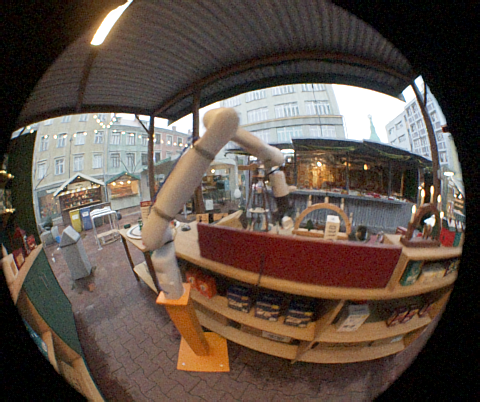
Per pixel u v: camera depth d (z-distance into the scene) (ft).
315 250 1.151
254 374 1.535
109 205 14.003
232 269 1.695
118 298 3.455
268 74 2.955
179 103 4.683
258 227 2.739
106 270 4.945
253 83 3.425
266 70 2.738
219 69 2.616
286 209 2.077
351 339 0.931
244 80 3.445
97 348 1.093
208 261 1.899
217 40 1.418
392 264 0.655
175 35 0.951
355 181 13.407
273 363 1.762
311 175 17.005
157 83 2.818
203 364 1.812
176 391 0.919
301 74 2.500
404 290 0.455
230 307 2.282
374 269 0.800
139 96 3.151
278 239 1.334
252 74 3.034
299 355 1.468
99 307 2.637
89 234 9.754
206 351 1.985
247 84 3.538
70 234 3.402
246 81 3.527
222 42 1.504
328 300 1.458
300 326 1.602
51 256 3.852
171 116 5.639
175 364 1.696
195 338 1.783
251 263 1.568
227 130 1.021
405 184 5.624
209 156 1.095
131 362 1.296
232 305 2.239
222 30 1.048
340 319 1.332
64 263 4.014
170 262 1.434
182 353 2.051
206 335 2.722
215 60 2.262
